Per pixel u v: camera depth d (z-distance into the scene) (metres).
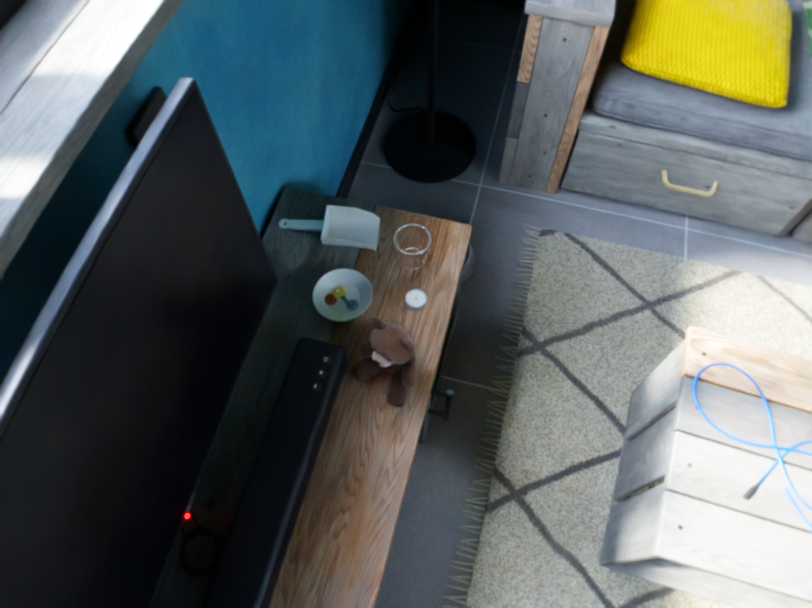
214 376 0.790
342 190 1.649
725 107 1.312
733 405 0.969
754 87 1.245
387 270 1.116
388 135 1.798
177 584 0.873
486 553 1.261
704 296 1.529
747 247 1.602
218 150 0.662
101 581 0.605
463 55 1.978
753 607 1.123
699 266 1.571
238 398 1.009
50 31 0.558
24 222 0.465
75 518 0.538
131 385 0.592
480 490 1.325
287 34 1.080
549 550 1.259
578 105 1.388
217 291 0.743
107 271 0.513
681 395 0.982
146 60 0.699
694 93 1.330
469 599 1.219
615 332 1.490
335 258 1.131
